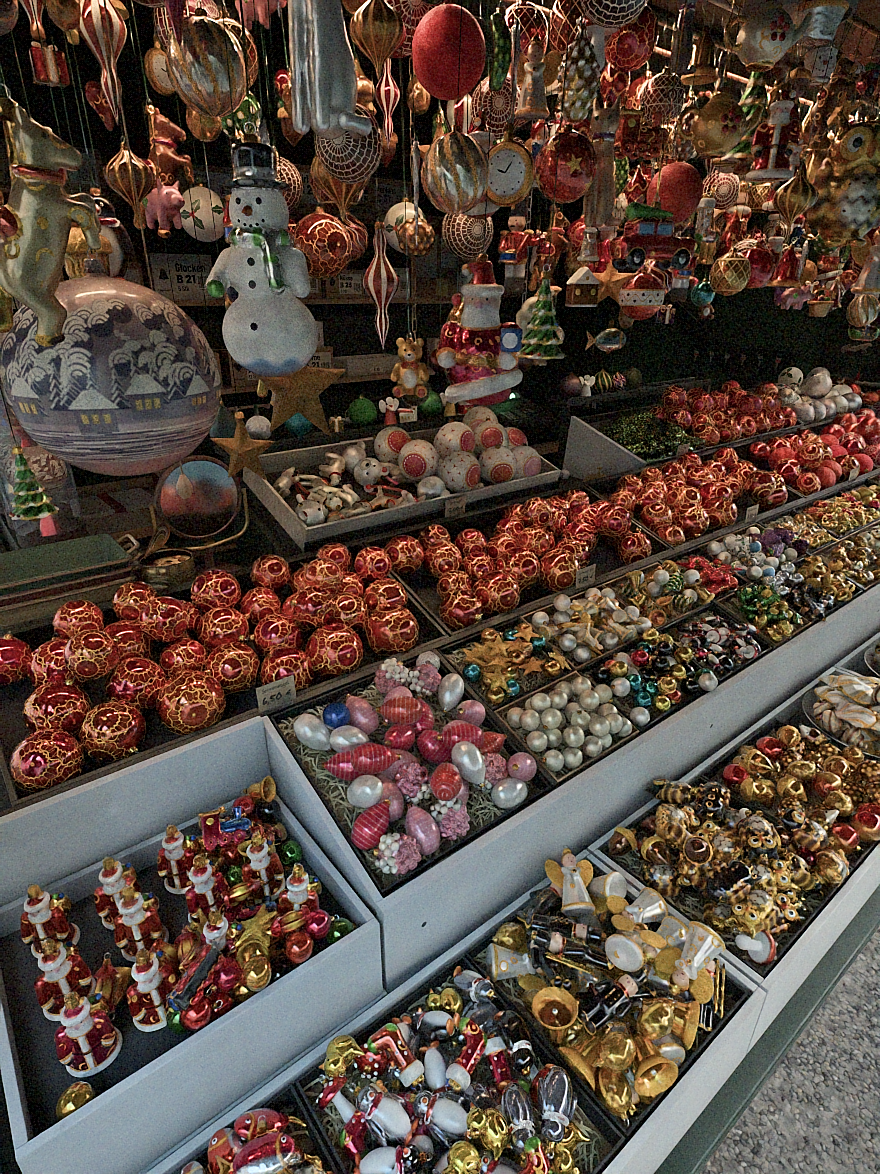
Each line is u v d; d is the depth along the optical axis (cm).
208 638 86.8
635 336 344.7
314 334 42.8
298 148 265.3
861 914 88.2
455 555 110.3
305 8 37.8
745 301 296.7
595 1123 58.5
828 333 272.2
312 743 78.0
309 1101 59.9
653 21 81.6
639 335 342.7
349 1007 65.5
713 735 103.1
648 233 61.5
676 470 154.4
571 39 77.3
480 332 71.6
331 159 65.2
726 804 87.1
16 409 51.3
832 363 272.8
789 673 115.7
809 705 114.2
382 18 62.4
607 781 85.3
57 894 63.6
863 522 156.6
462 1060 59.5
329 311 296.7
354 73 40.2
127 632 82.2
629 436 166.4
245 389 261.7
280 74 83.4
